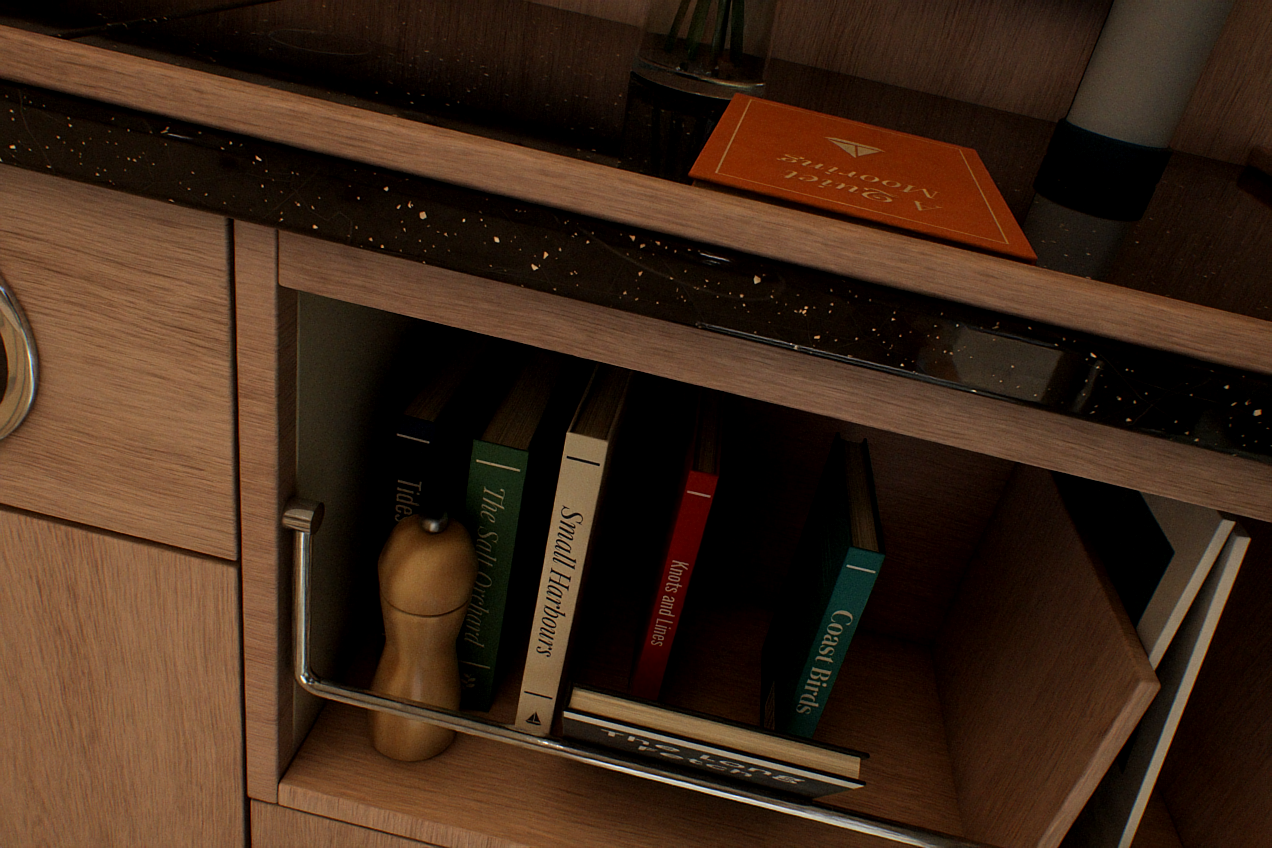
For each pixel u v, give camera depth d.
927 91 0.778
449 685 0.547
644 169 0.409
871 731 0.651
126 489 0.442
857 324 0.335
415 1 0.672
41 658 0.507
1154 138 0.586
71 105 0.340
